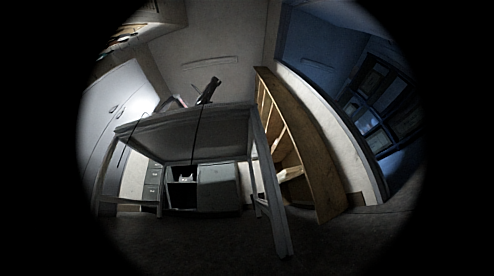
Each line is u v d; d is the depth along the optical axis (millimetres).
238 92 2355
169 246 239
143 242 183
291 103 883
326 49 1385
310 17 831
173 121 467
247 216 967
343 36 994
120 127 369
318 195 444
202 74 1728
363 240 111
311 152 596
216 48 1328
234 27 1042
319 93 623
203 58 1434
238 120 645
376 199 231
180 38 950
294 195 1156
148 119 419
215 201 1003
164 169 981
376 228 113
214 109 494
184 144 768
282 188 1345
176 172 1350
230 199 1032
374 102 1379
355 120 2059
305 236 304
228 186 1115
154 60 1065
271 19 847
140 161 995
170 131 589
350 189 408
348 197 405
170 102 683
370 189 278
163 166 999
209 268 160
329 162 558
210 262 194
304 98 803
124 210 490
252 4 702
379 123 1155
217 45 1281
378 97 1215
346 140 452
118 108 467
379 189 230
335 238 199
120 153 505
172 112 453
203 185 1092
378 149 1247
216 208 958
